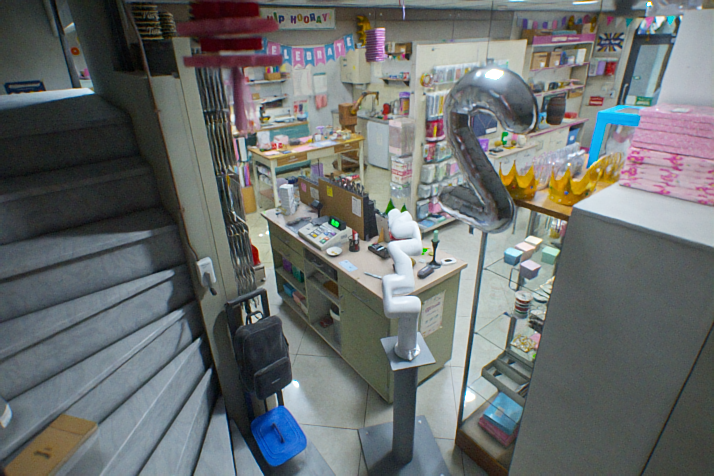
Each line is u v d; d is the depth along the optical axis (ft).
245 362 6.103
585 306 4.408
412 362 6.086
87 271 5.068
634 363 4.151
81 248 4.900
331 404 8.625
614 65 21.228
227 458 5.755
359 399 8.719
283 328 10.969
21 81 16.650
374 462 7.371
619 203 4.211
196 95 4.930
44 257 4.720
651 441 4.245
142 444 5.041
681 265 3.555
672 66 4.543
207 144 5.218
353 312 8.452
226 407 6.945
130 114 6.097
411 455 7.298
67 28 11.254
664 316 3.788
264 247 15.353
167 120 4.811
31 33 16.343
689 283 3.545
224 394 6.817
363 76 24.922
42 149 5.654
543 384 5.195
